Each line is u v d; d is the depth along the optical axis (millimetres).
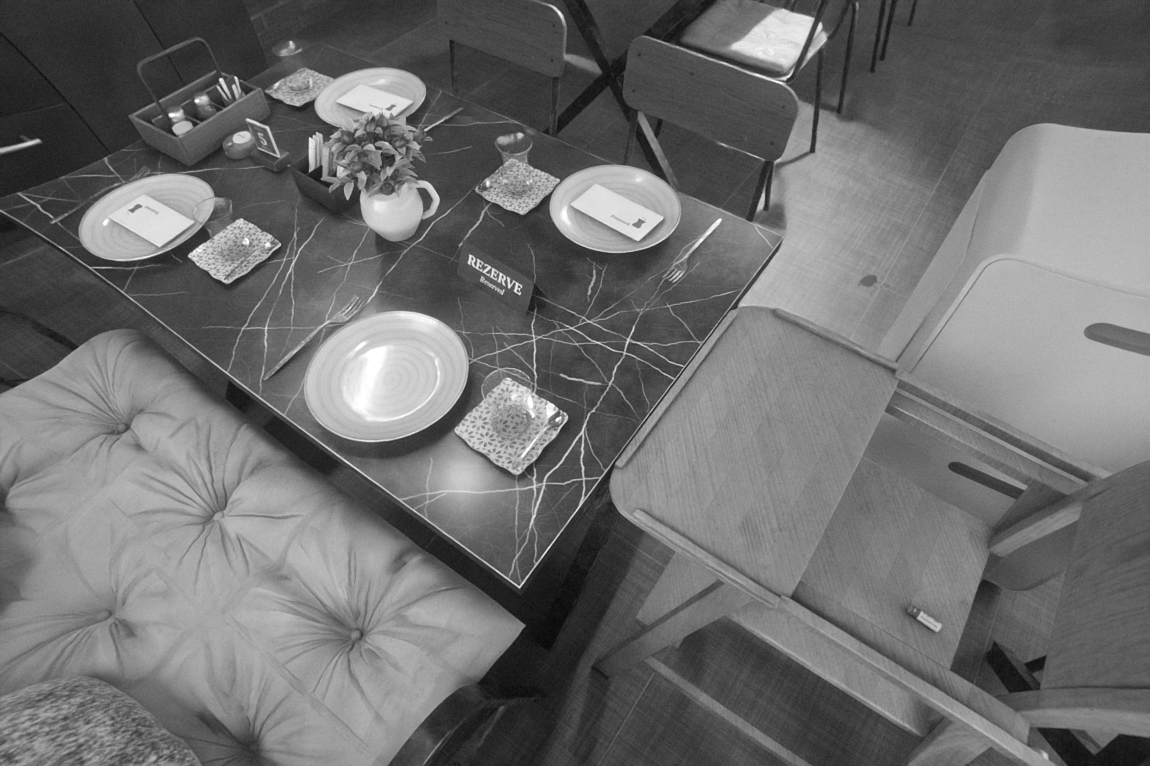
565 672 1391
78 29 1980
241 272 1036
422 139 992
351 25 3036
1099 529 752
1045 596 1486
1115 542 712
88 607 1024
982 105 2680
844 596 952
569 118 2341
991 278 940
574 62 2826
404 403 896
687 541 788
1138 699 593
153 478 1113
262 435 1200
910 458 1320
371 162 950
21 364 1858
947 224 2235
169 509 1101
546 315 1001
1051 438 1098
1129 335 916
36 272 2074
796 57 1962
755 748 1306
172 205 1139
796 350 974
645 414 896
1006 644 1423
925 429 930
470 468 846
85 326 1944
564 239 1100
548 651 1395
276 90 1353
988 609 1468
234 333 976
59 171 2080
